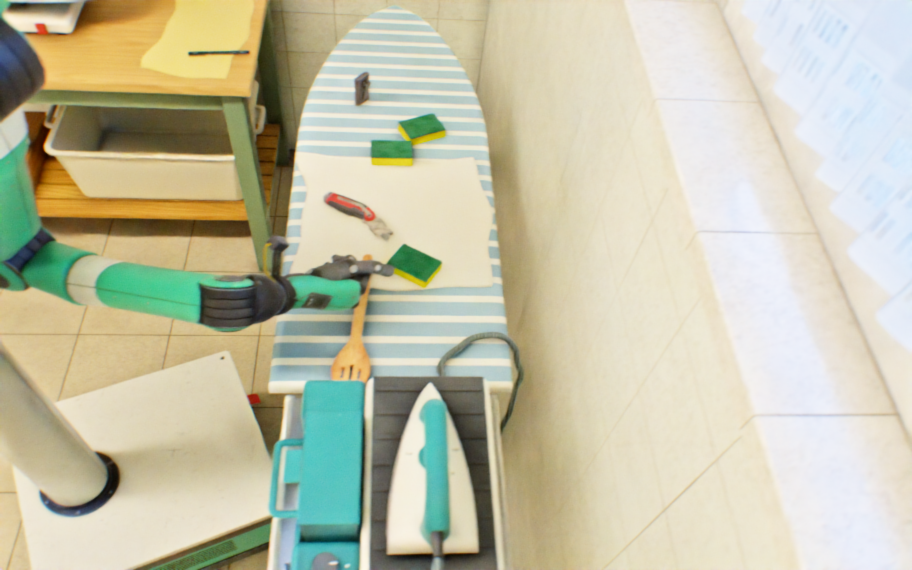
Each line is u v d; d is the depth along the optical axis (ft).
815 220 2.384
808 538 1.767
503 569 3.246
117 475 5.442
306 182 4.825
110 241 7.947
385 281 4.403
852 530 1.788
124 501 5.357
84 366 7.043
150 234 8.048
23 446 4.372
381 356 4.099
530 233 5.112
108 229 8.041
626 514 3.031
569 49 4.101
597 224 3.508
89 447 5.104
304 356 4.058
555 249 4.359
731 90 2.776
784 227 2.374
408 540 3.011
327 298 3.789
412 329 4.221
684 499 2.456
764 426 1.937
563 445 4.095
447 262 4.530
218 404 5.870
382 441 3.471
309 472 3.323
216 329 3.365
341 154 5.010
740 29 2.911
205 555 5.547
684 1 3.110
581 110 3.828
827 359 2.081
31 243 3.682
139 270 3.527
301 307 3.755
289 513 3.337
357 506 3.249
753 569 1.997
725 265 2.258
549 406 4.451
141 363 7.112
